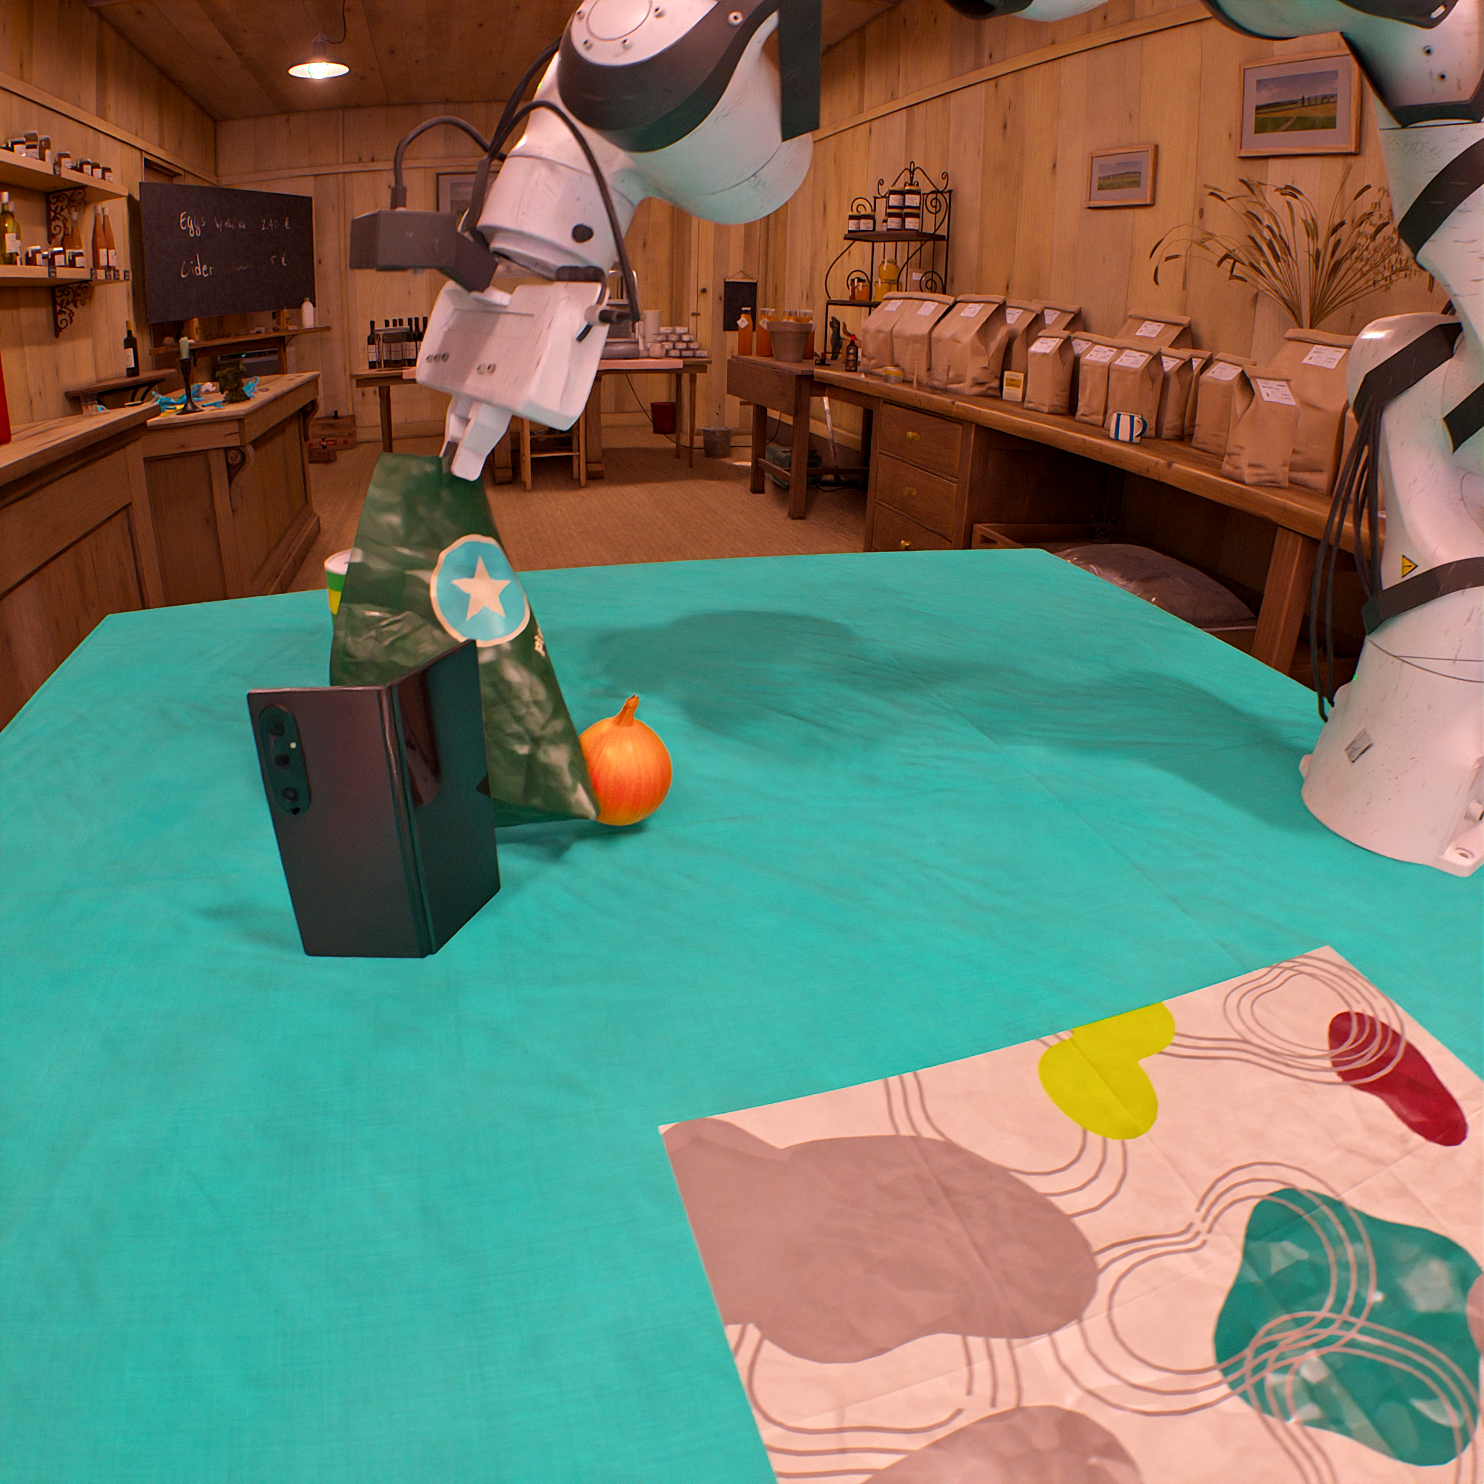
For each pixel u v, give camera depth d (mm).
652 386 7764
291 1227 328
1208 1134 379
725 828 623
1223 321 2687
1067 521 3276
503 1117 394
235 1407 253
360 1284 309
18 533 1122
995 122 3697
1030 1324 301
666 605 1043
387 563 530
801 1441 262
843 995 476
